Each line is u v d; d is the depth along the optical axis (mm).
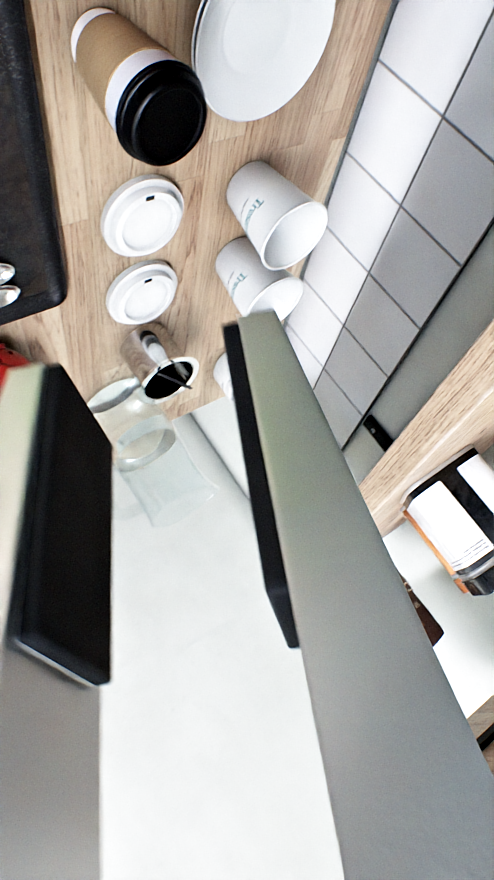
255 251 649
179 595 1264
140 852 1025
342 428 900
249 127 537
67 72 401
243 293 638
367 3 498
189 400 931
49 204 466
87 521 61
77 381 711
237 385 56
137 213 526
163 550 1307
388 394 779
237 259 646
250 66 470
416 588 932
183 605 1255
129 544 1300
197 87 350
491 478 500
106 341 679
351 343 788
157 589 1261
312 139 598
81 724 53
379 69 560
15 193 449
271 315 61
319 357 869
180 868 1024
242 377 57
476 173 522
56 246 505
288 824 1087
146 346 679
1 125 400
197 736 1133
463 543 489
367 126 603
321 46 479
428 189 573
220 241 649
